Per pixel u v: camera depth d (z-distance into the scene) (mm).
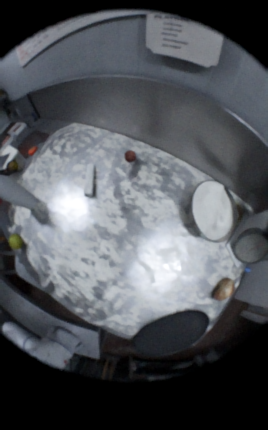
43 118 688
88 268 326
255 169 250
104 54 195
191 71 168
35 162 495
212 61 92
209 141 318
